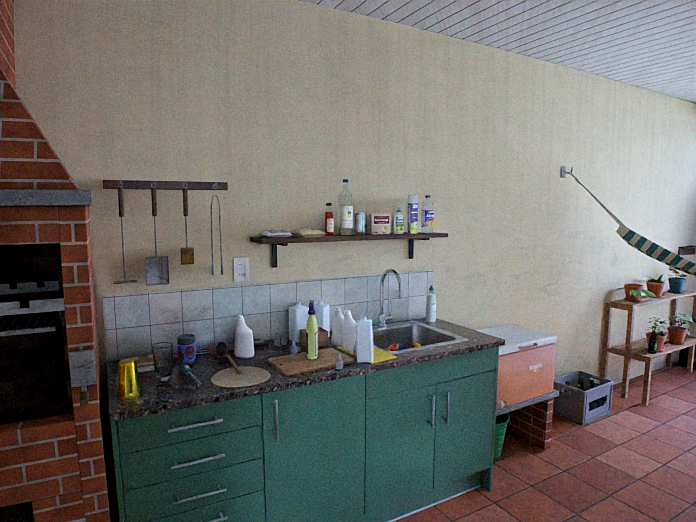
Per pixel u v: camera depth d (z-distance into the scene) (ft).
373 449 6.985
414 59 8.931
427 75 9.117
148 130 6.767
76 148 6.331
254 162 7.599
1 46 4.989
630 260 13.295
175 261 7.142
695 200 14.973
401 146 8.976
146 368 6.383
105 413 6.841
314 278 8.339
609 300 12.949
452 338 8.194
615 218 11.112
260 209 7.728
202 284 7.380
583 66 11.064
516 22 8.523
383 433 7.047
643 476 8.718
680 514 7.512
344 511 6.838
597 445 9.981
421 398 7.349
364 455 6.914
